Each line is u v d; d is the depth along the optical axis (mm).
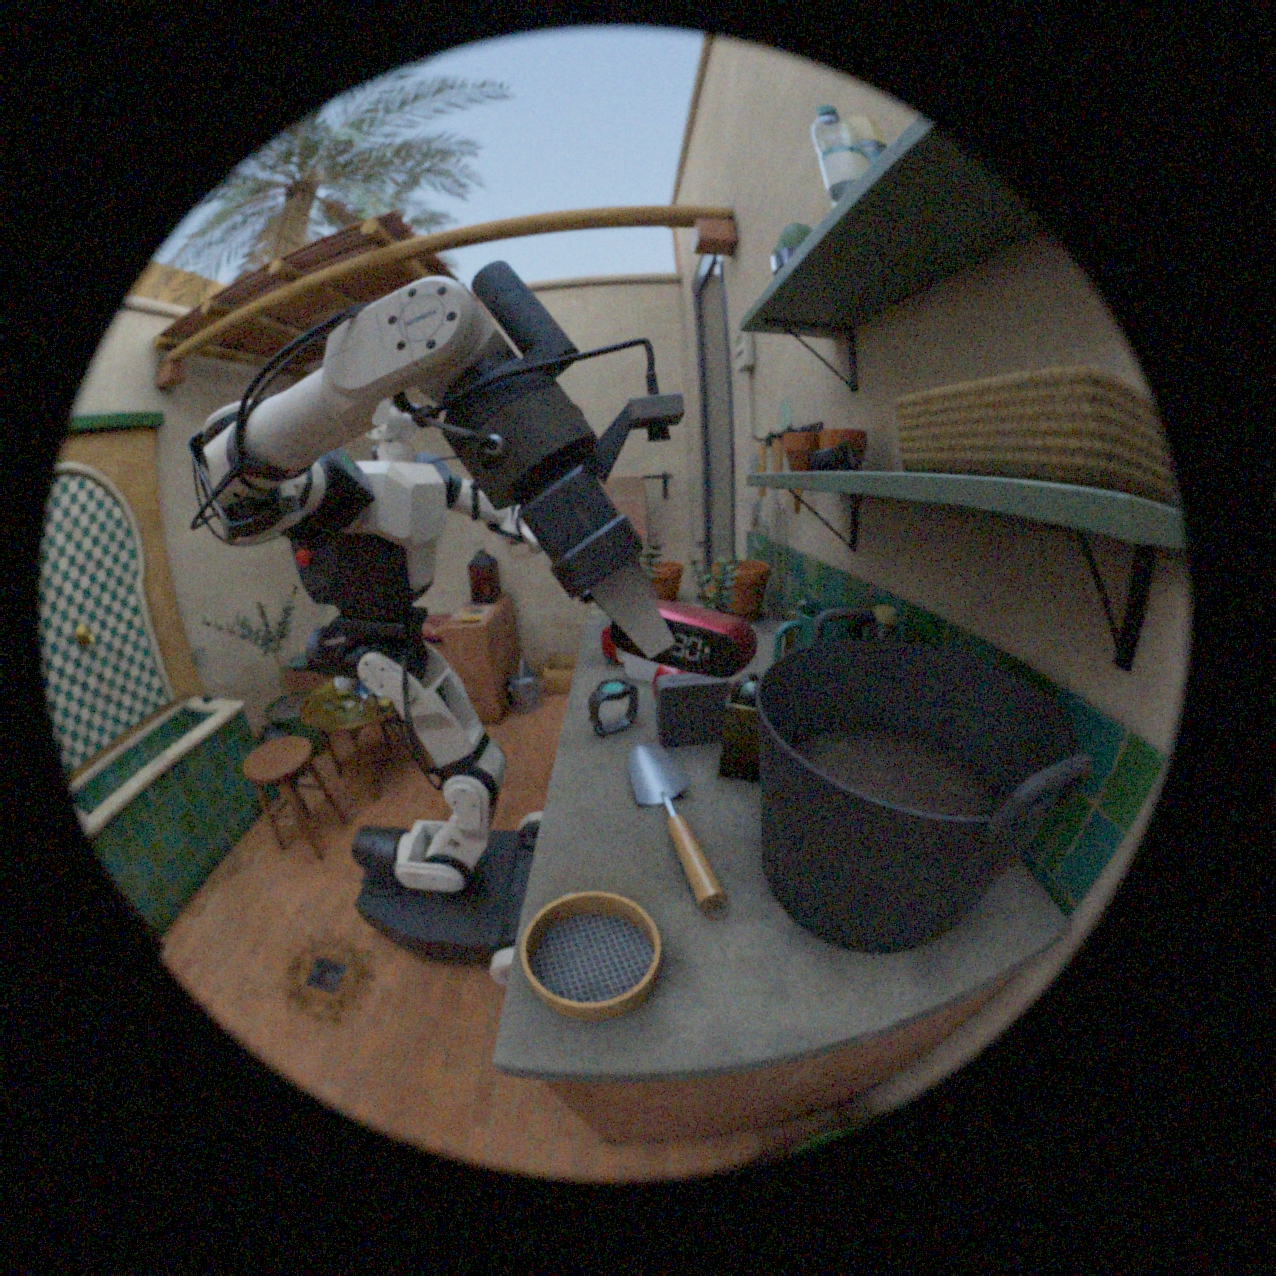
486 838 969
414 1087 540
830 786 239
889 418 569
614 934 325
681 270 2093
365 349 216
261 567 2130
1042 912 217
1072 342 205
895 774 365
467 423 242
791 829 289
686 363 2283
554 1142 447
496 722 2288
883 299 467
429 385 243
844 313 549
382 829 1064
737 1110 310
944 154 143
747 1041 210
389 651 824
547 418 244
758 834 431
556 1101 563
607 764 582
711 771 551
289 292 1111
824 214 576
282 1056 484
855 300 491
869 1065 270
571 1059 207
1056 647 293
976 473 242
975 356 353
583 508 249
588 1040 224
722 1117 331
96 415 785
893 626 528
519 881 1085
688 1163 379
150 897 685
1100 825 193
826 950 277
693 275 1814
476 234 1093
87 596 875
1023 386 173
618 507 2365
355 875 1230
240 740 1409
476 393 235
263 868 1156
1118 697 206
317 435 264
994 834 166
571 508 249
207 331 1117
